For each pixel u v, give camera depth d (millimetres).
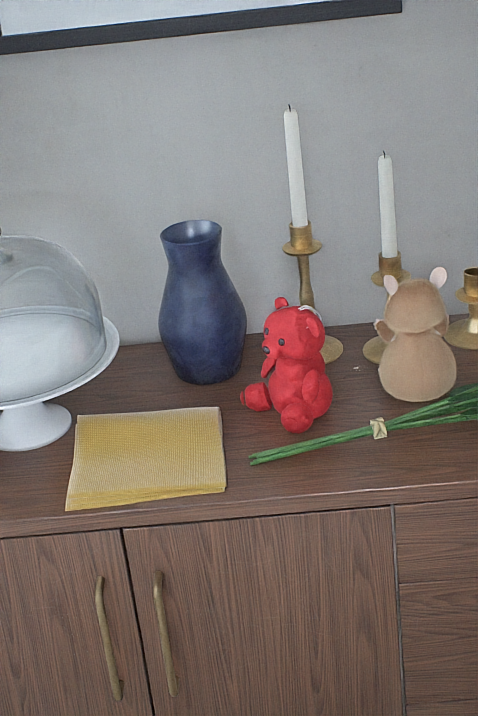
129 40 1781
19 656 1734
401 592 1682
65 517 1629
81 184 1911
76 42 1782
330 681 1751
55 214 1933
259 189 1914
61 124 1869
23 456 1762
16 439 1782
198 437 1724
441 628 1709
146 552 1654
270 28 1804
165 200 1922
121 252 1961
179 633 1714
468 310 1909
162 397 1863
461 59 1823
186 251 1785
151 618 1703
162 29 1773
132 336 2026
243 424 1774
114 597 1687
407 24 1801
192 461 1694
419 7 1790
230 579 1673
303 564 1662
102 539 1645
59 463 1737
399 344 1757
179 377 1895
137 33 1776
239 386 1867
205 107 1857
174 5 1768
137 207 1927
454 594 1683
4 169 1901
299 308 1718
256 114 1861
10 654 1732
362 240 1950
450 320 1975
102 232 1946
